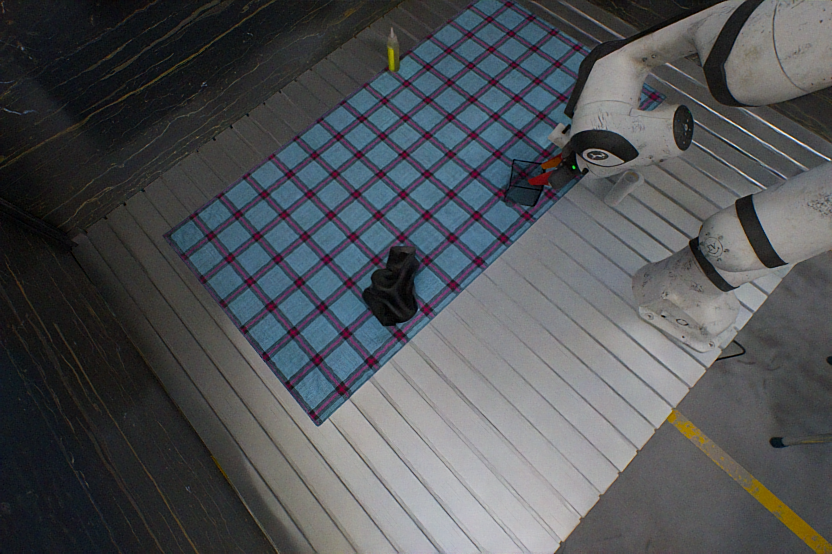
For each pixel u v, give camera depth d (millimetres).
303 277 998
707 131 1082
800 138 1051
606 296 939
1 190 876
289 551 801
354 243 1021
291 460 869
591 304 939
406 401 885
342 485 836
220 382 923
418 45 1235
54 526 448
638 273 940
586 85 652
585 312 929
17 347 616
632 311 923
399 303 925
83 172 972
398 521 808
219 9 931
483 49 1215
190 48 946
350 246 1019
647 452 1603
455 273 978
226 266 1020
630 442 837
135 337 971
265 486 844
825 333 1717
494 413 866
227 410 901
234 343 964
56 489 485
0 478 437
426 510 812
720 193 1011
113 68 864
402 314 944
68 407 611
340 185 1082
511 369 907
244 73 1089
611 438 837
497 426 857
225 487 823
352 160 1106
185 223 1069
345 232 1033
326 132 1144
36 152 872
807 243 545
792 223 544
